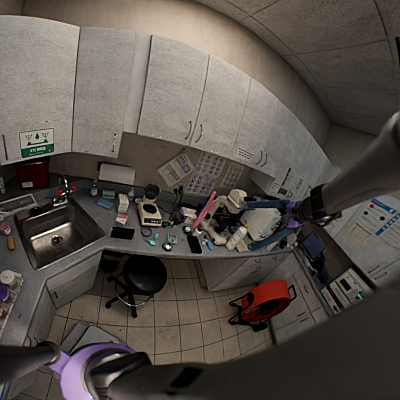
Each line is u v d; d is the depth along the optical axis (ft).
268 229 2.586
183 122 2.328
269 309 1.747
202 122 2.235
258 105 1.643
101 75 2.159
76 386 0.668
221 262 3.974
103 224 3.457
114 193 4.293
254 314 2.502
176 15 1.715
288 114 1.335
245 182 3.567
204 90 1.915
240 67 1.924
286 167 1.979
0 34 1.182
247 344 1.770
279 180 2.236
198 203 4.271
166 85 2.051
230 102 1.864
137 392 0.228
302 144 1.422
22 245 2.716
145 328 3.496
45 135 2.506
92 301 4.305
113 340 2.747
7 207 3.358
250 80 1.456
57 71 2.003
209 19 1.468
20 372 0.261
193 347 2.604
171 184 4.109
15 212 3.413
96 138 2.805
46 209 3.675
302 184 1.902
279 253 2.423
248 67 1.809
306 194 1.949
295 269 1.865
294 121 1.310
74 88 2.378
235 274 3.277
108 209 3.917
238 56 1.769
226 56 1.924
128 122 2.598
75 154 4.190
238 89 1.666
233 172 3.517
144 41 1.738
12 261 2.383
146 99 2.258
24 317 1.623
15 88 1.794
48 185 4.019
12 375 0.208
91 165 4.298
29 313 1.692
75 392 0.604
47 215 3.620
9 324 1.474
